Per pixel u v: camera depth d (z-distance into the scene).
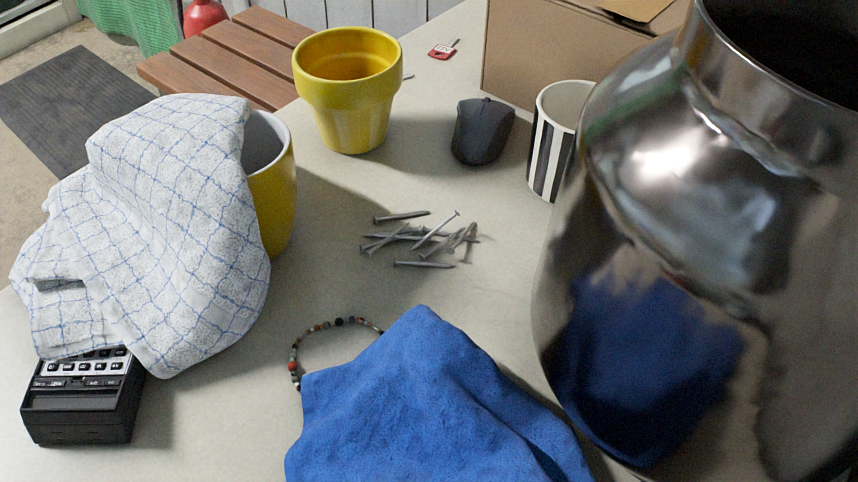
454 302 0.505
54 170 1.745
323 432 0.398
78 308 0.450
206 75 1.292
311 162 0.621
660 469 0.340
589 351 0.338
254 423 0.433
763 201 0.242
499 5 0.620
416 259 0.535
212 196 0.433
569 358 0.360
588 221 0.311
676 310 0.272
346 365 0.450
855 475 0.445
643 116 0.287
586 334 0.336
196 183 0.436
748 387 0.270
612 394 0.334
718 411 0.288
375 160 0.622
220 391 0.449
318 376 0.442
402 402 0.401
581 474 0.386
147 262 0.473
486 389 0.400
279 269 0.528
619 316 0.305
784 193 0.239
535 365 0.465
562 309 0.356
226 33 1.412
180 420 0.433
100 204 0.521
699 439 0.308
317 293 0.511
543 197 0.580
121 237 0.490
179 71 1.305
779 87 0.226
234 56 1.341
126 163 0.465
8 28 2.166
